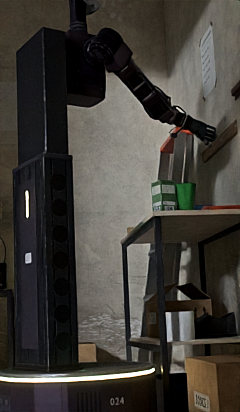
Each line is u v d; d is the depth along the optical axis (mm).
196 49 3280
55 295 2062
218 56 2913
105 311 3662
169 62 3890
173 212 2312
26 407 1971
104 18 3962
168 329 2332
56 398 1940
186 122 2685
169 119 2525
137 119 3880
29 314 2145
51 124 2170
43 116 2170
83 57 2315
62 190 2134
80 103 2406
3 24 3867
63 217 2121
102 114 3856
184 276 3621
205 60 3119
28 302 2157
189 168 3465
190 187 2383
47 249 2073
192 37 3352
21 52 2363
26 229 2201
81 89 2310
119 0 3994
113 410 1960
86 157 3798
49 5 3927
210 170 3073
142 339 2693
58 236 2100
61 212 2120
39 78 2214
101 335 3636
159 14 4016
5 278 3232
